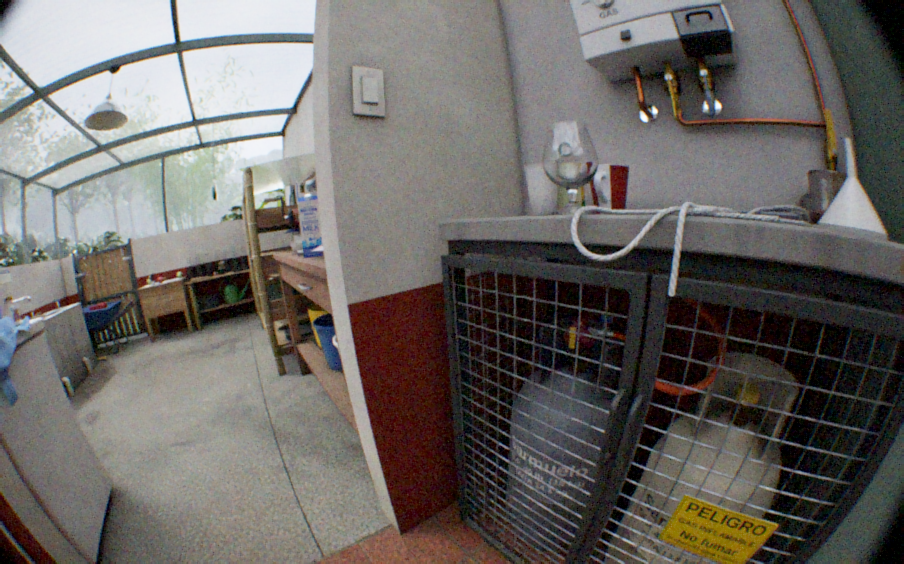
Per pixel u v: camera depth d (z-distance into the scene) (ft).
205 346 8.105
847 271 0.334
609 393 1.836
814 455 0.722
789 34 0.545
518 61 2.515
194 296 9.707
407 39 1.875
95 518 1.283
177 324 10.050
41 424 1.065
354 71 1.674
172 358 7.072
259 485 3.070
